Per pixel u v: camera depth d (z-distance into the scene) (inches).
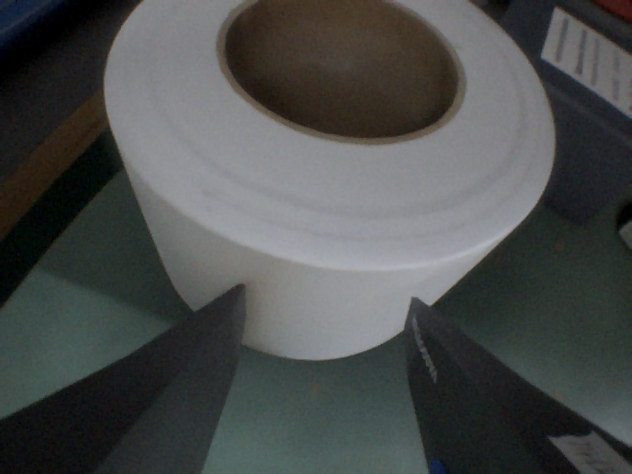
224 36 5.16
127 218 8.38
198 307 7.00
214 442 6.72
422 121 6.77
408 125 7.28
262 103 7.71
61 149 9.81
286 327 5.82
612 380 8.10
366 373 7.63
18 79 9.75
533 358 8.15
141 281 7.83
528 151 4.98
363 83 7.57
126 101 4.48
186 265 5.40
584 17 9.63
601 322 8.75
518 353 8.17
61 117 9.33
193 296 6.60
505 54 5.89
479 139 4.91
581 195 9.12
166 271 8.00
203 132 4.39
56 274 7.61
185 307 7.74
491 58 5.75
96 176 16.74
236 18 5.42
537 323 8.53
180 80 4.70
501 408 2.25
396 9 6.06
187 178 4.12
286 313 5.30
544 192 9.72
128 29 5.08
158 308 7.65
